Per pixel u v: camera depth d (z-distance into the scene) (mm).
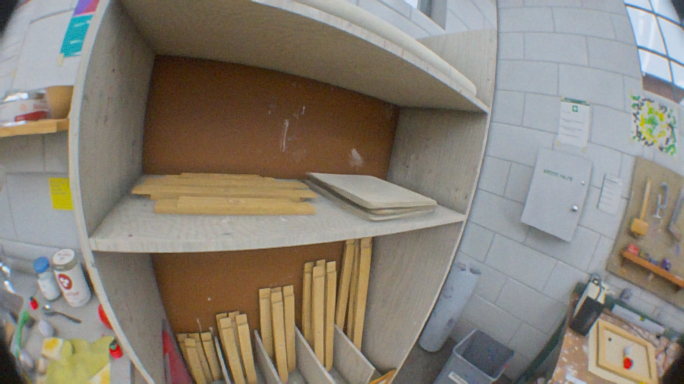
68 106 232
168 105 468
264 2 225
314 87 682
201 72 491
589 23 627
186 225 298
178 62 446
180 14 224
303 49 404
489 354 992
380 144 890
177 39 325
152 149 474
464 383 833
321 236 380
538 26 977
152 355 311
